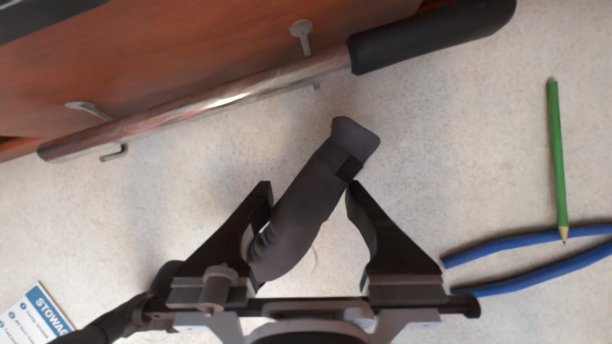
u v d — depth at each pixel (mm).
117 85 169
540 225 225
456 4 148
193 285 111
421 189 233
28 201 280
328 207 165
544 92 215
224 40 151
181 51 150
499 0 143
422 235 237
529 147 220
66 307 288
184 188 259
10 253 289
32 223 282
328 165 158
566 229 207
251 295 118
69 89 158
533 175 222
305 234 165
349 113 234
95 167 267
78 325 289
